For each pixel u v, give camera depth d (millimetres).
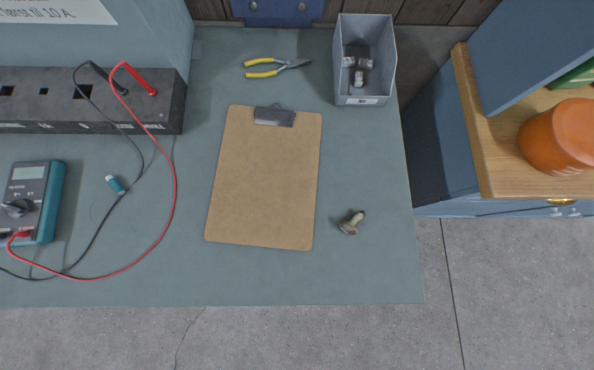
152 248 434
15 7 346
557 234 1370
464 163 625
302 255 440
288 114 501
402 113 965
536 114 573
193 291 419
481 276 1299
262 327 1205
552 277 1307
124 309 1209
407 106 925
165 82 461
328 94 531
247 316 1216
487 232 1362
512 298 1274
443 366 1182
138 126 458
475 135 565
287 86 534
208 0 523
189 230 446
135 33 391
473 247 1338
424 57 689
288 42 565
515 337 1225
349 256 442
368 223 459
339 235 451
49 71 460
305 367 1165
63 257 428
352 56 534
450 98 679
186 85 519
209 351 1171
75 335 1173
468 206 885
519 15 480
